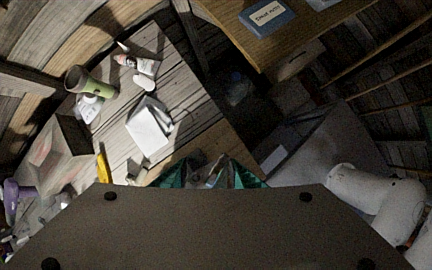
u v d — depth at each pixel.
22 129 0.493
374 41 0.696
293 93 1.285
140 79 0.391
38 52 0.336
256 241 0.052
